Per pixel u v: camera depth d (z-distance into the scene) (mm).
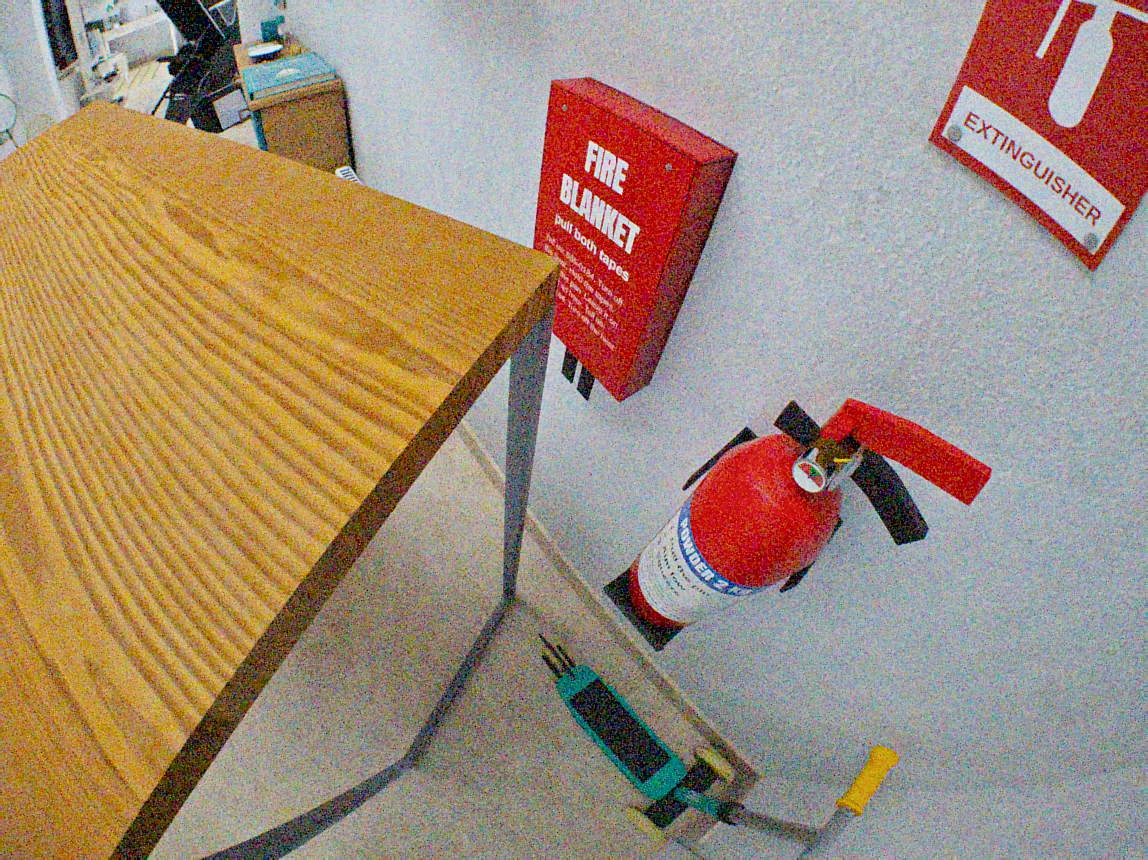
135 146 368
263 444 177
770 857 384
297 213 296
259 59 1122
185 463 160
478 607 964
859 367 286
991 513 219
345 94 1057
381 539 1038
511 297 263
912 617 294
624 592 484
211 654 111
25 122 1000
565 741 766
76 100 1918
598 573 867
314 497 166
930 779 289
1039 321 170
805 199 276
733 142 302
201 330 212
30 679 65
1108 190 114
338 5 882
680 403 465
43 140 398
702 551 316
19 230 246
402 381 213
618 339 433
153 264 242
